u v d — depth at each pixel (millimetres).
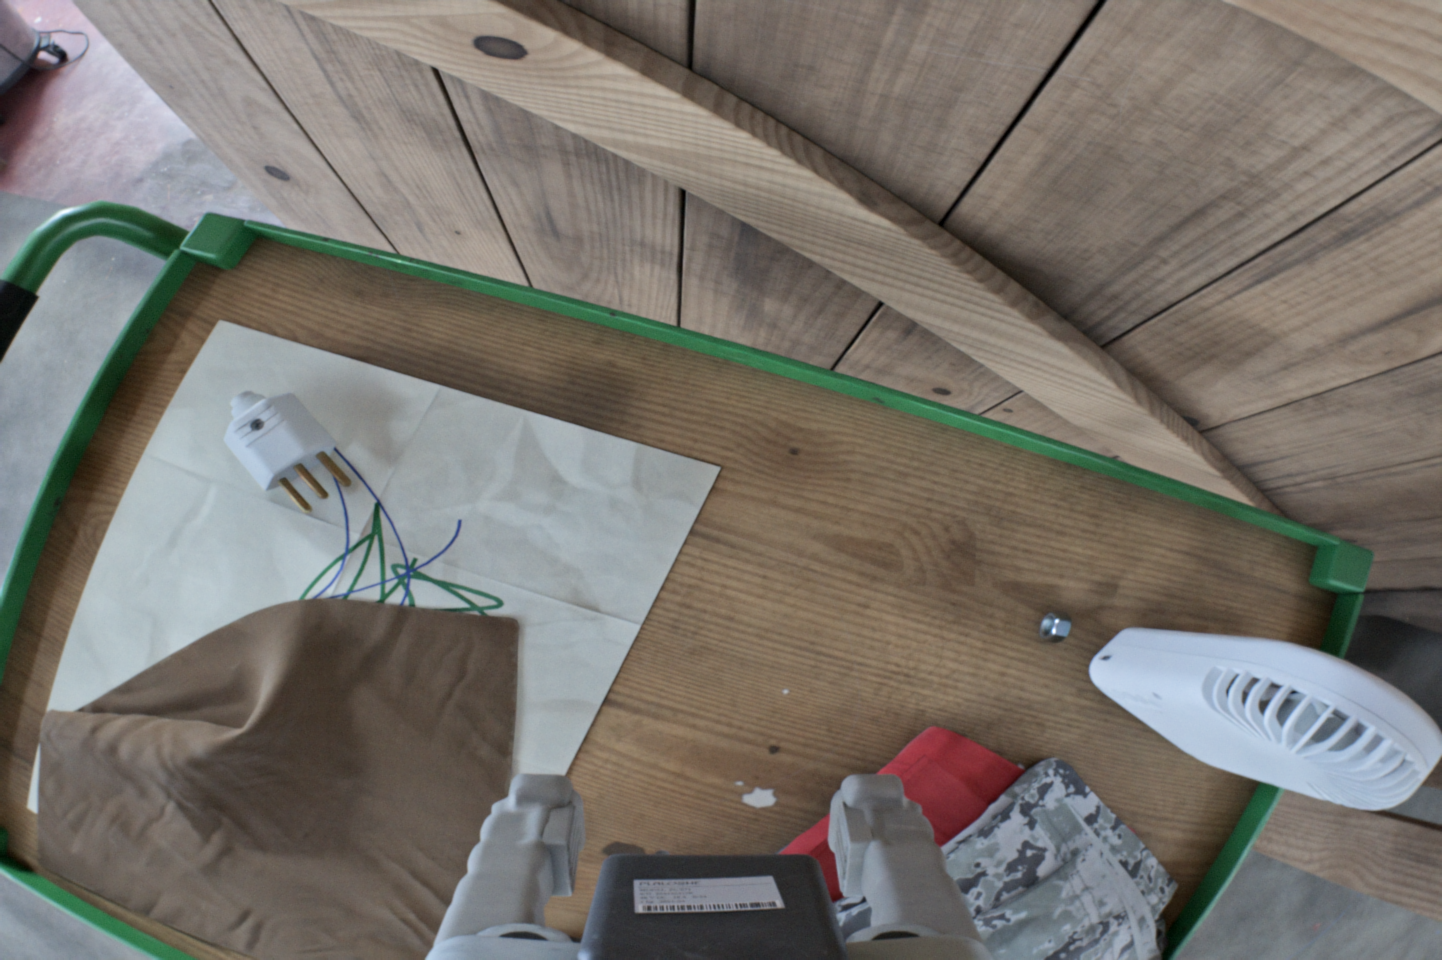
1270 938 958
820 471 306
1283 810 535
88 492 292
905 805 199
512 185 475
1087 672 292
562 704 283
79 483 292
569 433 305
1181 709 224
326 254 318
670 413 308
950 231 383
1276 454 520
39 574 282
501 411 306
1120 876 255
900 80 273
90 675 273
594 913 92
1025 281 409
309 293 314
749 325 622
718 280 546
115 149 1206
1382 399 373
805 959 80
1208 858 274
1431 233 227
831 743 284
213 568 287
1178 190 280
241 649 280
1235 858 262
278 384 305
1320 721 162
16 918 868
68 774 260
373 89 380
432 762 274
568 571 294
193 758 248
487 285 304
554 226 527
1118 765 284
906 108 291
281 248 318
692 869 107
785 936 85
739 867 108
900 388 665
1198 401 482
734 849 273
